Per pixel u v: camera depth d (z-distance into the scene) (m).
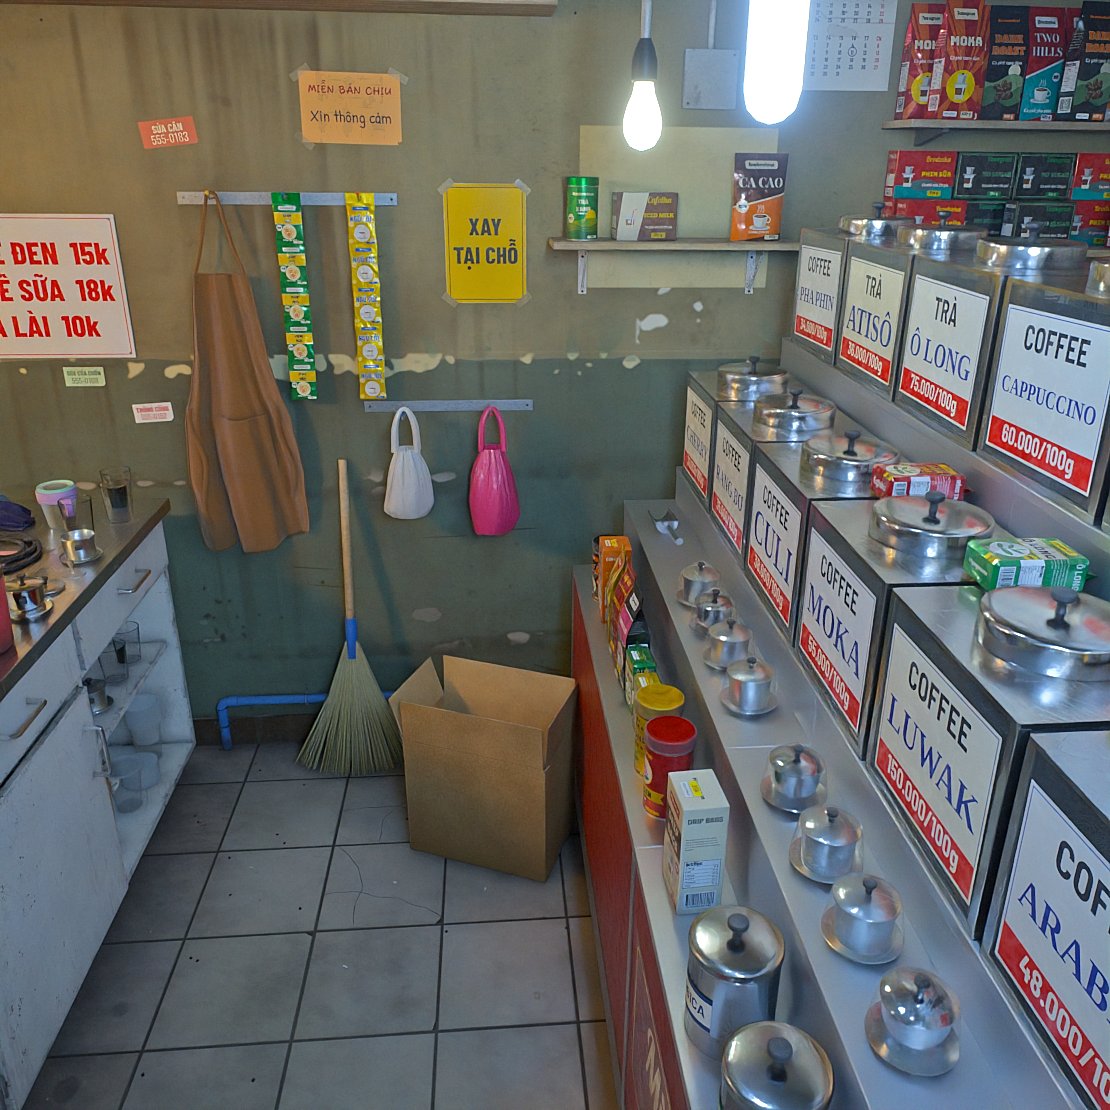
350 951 2.189
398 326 2.511
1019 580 1.104
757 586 1.713
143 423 2.548
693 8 2.286
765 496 1.639
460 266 2.465
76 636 2.005
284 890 2.367
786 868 1.180
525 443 2.662
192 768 2.830
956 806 0.981
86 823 2.008
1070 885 0.789
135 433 2.556
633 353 2.594
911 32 2.301
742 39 2.321
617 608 1.966
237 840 2.537
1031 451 1.258
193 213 2.363
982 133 2.454
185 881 2.393
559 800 2.429
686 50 2.285
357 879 2.406
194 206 2.357
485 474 2.545
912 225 1.728
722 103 2.337
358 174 2.362
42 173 2.299
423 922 2.274
